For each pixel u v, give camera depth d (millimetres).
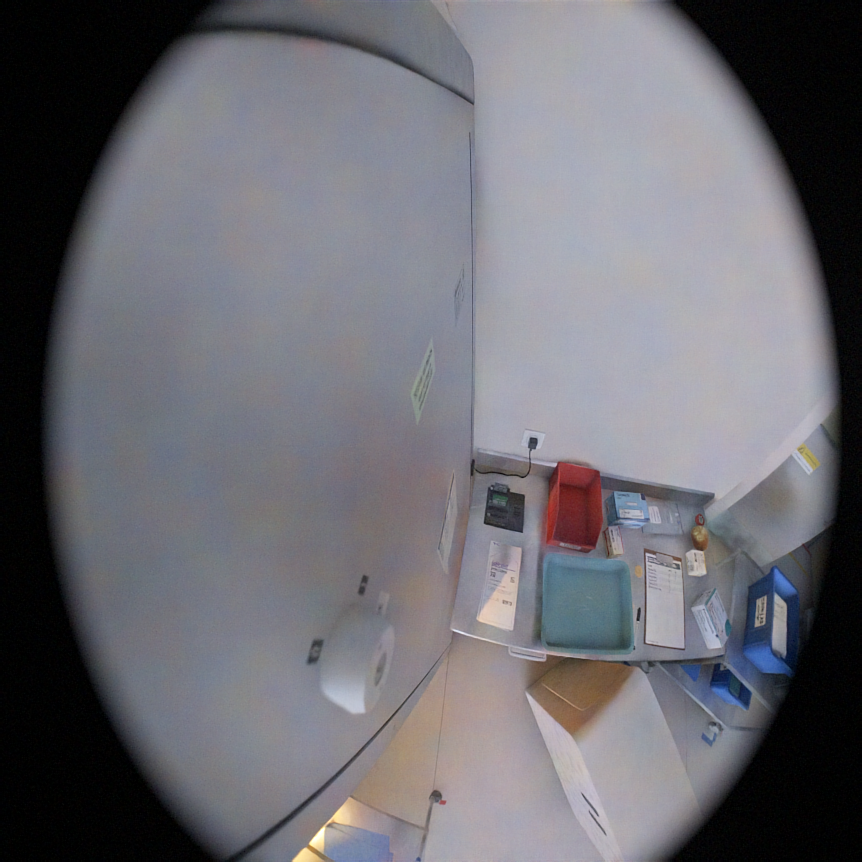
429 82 133
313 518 94
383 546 175
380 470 157
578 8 150
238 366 55
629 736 498
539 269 479
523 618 737
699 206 256
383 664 124
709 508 813
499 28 207
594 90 227
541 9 170
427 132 150
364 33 59
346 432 114
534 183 367
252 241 51
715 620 496
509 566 820
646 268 384
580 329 539
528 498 963
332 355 97
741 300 301
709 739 677
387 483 171
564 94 250
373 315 125
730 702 612
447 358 321
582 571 779
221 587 51
